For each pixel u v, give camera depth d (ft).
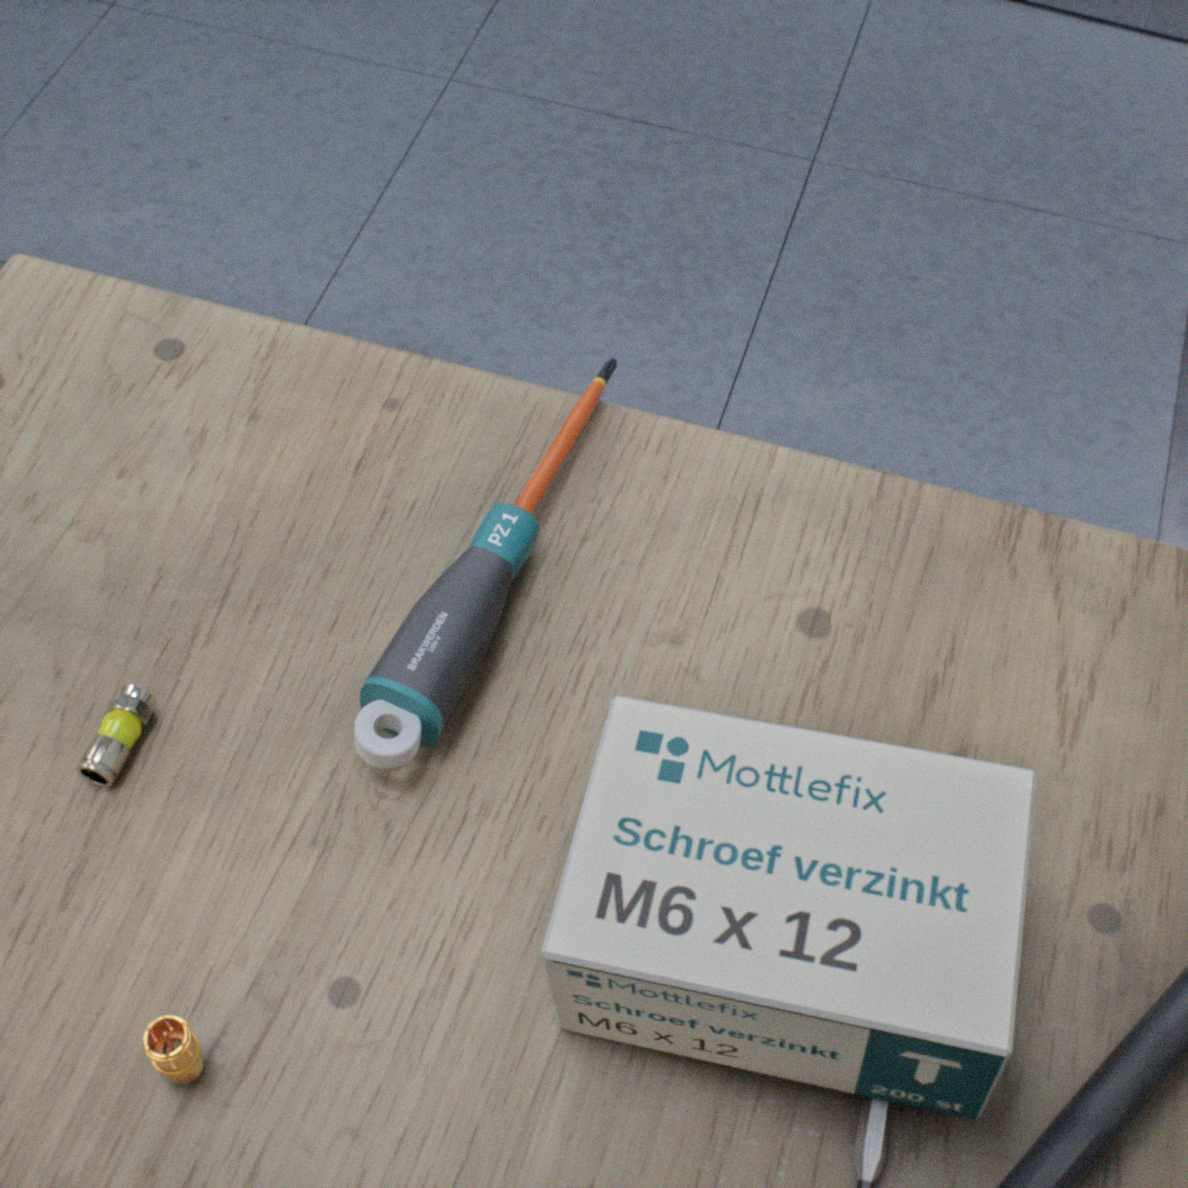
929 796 1.247
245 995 1.331
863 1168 1.242
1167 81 6.807
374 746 1.401
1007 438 5.601
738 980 1.166
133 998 1.328
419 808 1.437
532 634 1.550
